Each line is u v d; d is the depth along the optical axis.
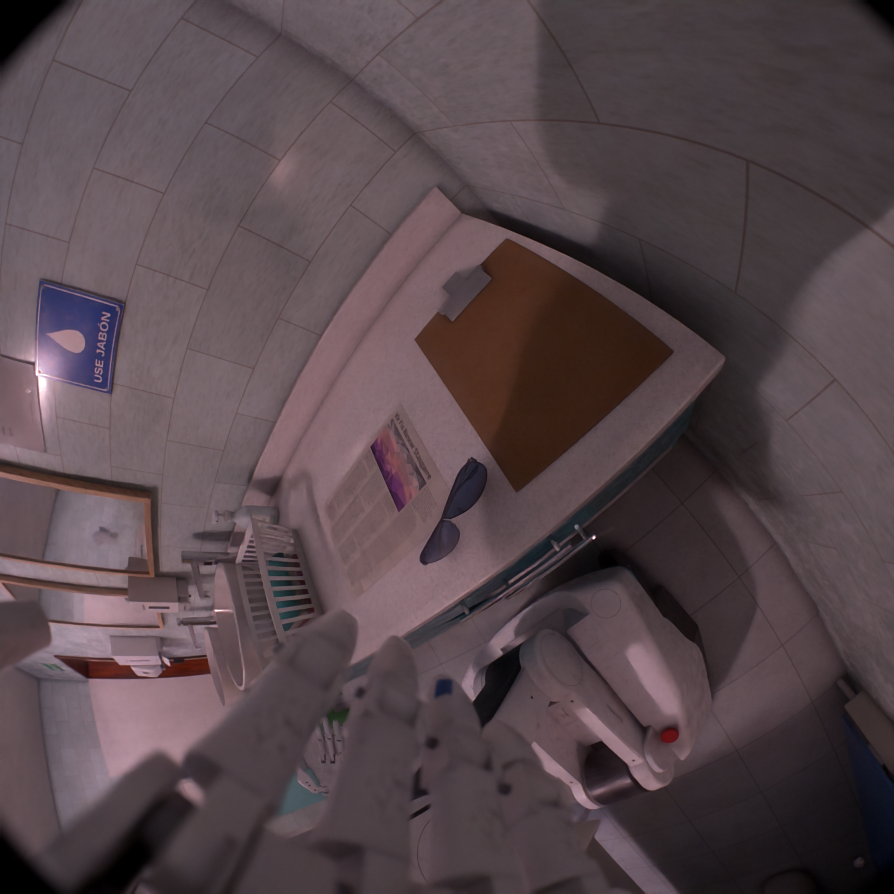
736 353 0.268
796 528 0.381
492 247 0.428
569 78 0.107
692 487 0.764
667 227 0.204
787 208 0.079
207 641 1.006
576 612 0.596
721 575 0.660
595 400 0.299
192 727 1.299
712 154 0.094
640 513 0.850
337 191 0.372
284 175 0.306
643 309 0.279
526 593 1.027
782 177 0.065
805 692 0.354
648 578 0.794
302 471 0.680
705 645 0.632
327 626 0.063
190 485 0.612
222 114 0.170
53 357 0.203
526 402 0.348
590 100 0.120
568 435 0.311
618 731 0.392
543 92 0.137
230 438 0.604
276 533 0.601
